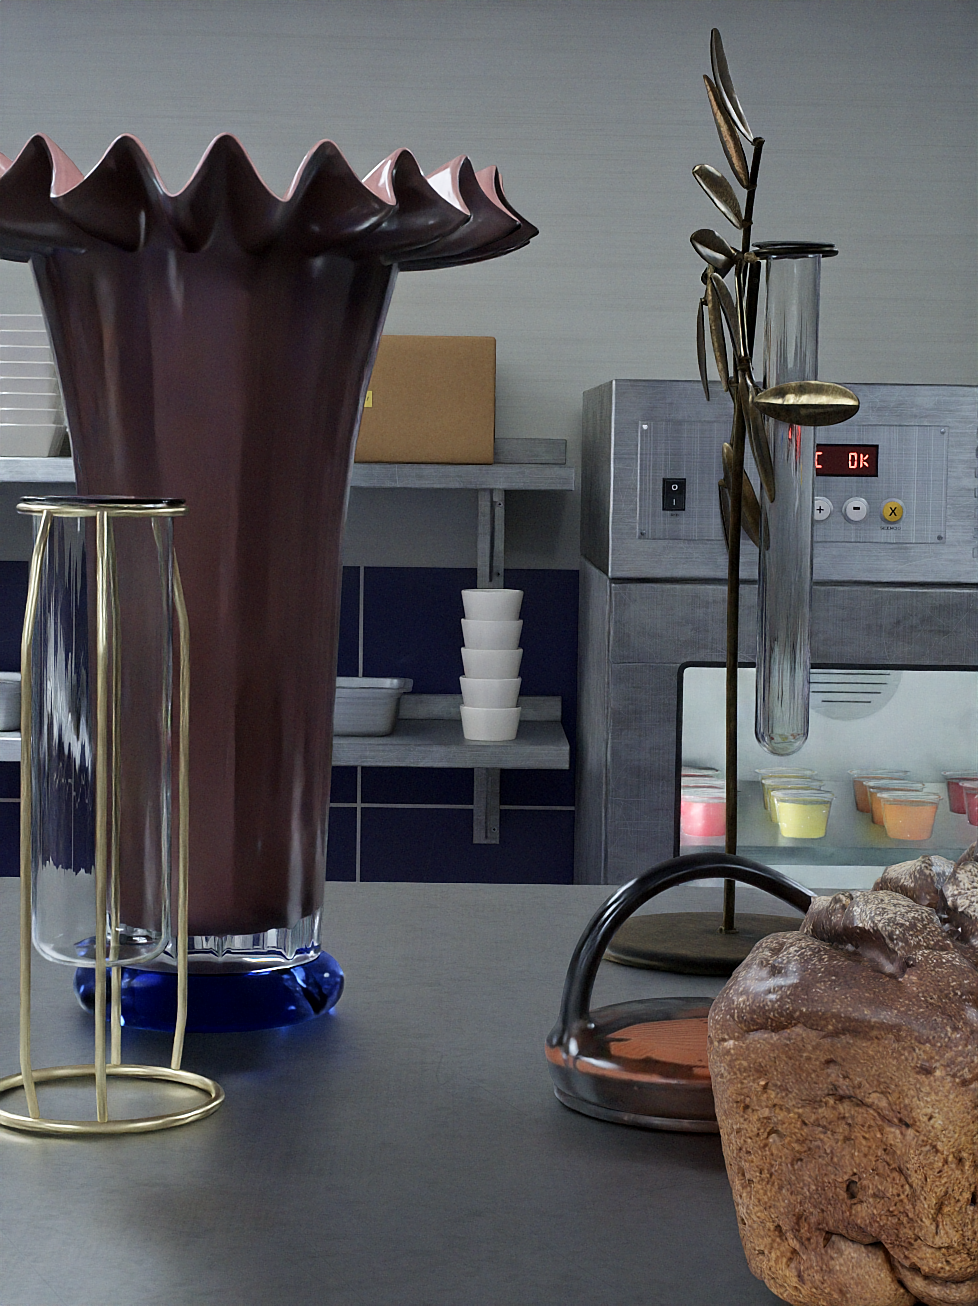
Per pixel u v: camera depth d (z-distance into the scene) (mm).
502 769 3636
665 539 2910
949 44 3567
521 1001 974
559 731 3499
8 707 3374
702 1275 656
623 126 3570
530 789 3639
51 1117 797
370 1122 798
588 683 3305
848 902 636
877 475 2906
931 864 645
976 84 3572
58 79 3554
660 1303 634
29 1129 780
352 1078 852
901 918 612
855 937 622
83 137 3561
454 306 3585
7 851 3636
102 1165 746
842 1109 605
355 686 3516
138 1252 667
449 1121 800
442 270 3581
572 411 3599
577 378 3595
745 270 1051
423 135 3567
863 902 623
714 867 824
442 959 1051
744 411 1022
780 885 830
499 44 3559
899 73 3569
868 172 3579
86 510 774
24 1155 755
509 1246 677
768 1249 625
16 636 3612
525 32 3558
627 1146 775
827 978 606
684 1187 733
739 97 3569
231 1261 661
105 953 769
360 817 3639
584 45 3560
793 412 971
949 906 627
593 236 3581
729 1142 627
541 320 3588
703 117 3570
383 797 3637
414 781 3636
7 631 3612
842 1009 600
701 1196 725
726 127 1034
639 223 3580
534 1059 883
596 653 3131
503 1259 666
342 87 3560
